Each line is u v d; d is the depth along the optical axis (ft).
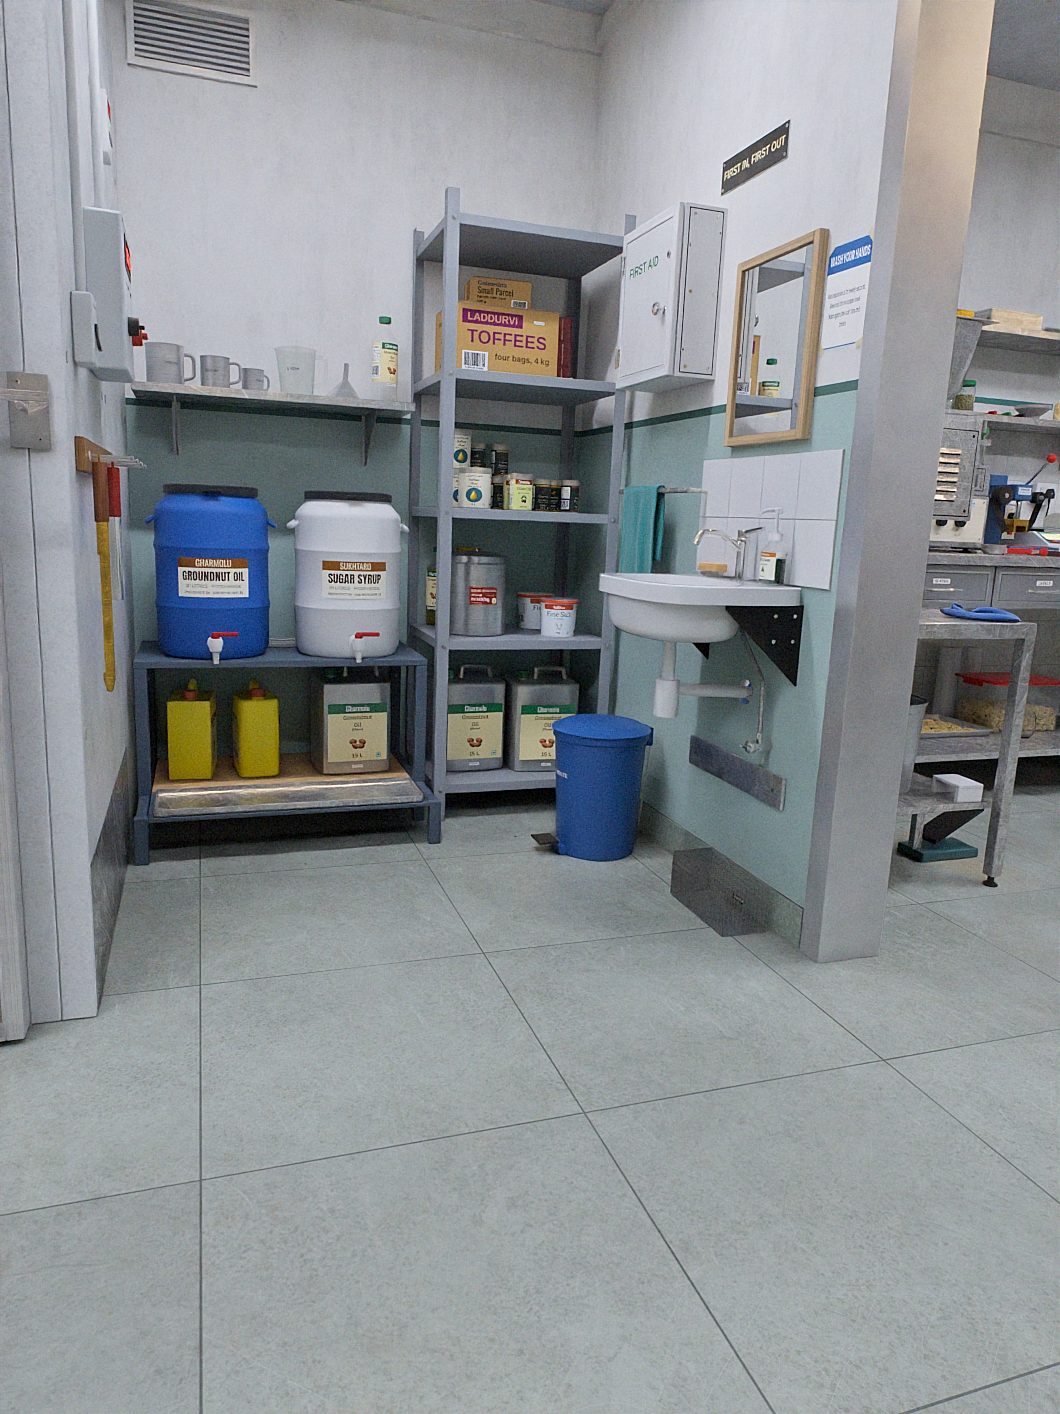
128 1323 3.704
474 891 8.093
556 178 10.489
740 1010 6.291
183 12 9.054
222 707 10.447
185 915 7.386
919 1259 4.199
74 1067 5.355
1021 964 7.142
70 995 5.807
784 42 7.174
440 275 10.296
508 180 10.330
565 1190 4.538
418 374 10.383
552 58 10.229
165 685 10.211
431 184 10.085
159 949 6.808
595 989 6.492
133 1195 4.387
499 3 9.952
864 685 6.658
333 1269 4.009
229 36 9.196
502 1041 5.801
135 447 9.667
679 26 8.699
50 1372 3.483
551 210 10.539
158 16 8.971
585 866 8.784
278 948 6.900
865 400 6.361
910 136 5.947
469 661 11.257
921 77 5.893
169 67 9.076
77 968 5.789
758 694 7.719
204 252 9.524
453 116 10.024
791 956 7.115
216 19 9.146
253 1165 4.620
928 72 5.902
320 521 9.110
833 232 6.678
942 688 12.986
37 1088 5.151
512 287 9.759
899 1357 3.696
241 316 9.746
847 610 6.590
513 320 9.673
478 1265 4.062
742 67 7.726
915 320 6.217
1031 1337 3.814
